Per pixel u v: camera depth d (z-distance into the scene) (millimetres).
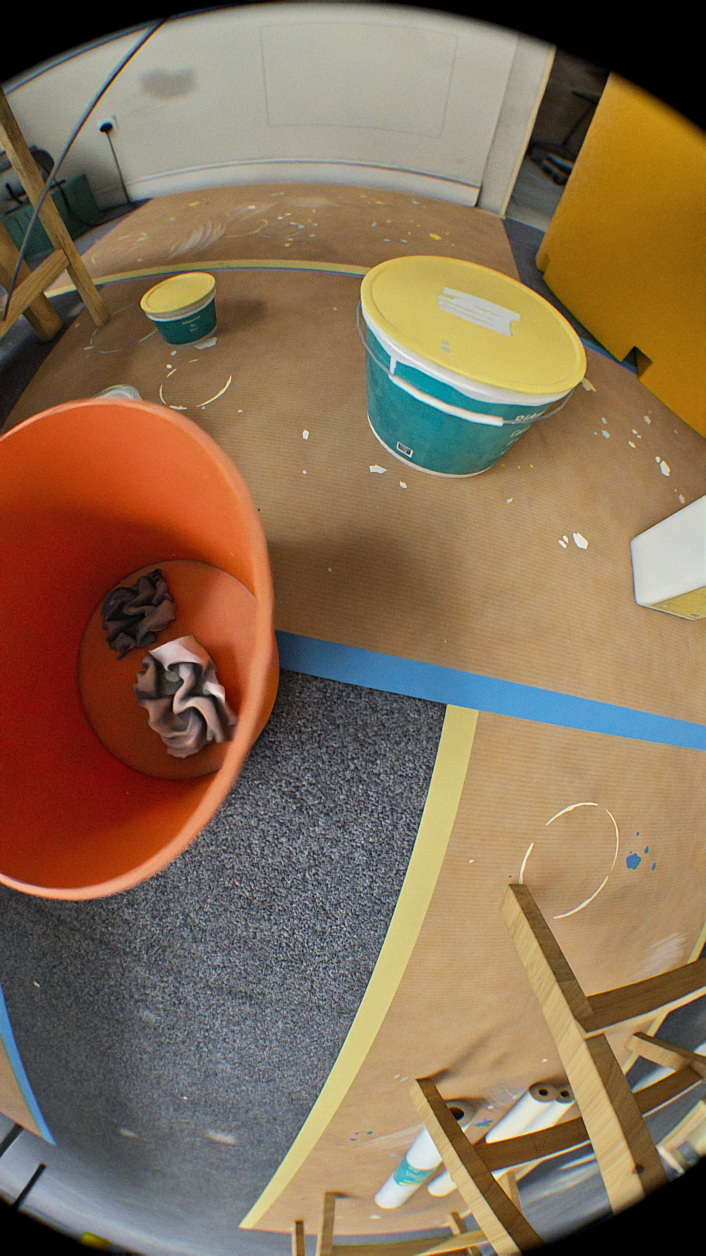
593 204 314
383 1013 412
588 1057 151
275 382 560
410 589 505
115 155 504
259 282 614
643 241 286
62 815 287
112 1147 298
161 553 486
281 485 528
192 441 220
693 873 423
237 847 458
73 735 428
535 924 356
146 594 471
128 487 336
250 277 618
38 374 589
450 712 481
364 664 490
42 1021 388
